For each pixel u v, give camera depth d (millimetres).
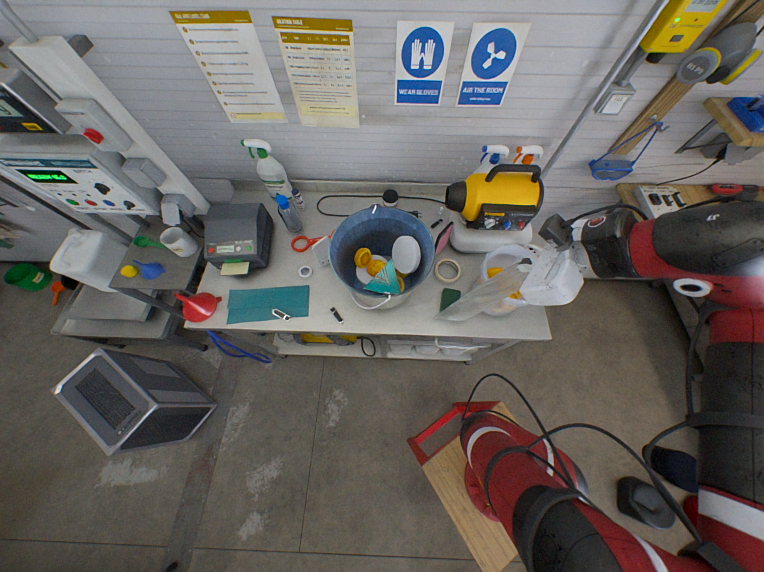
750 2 613
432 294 979
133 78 821
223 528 1361
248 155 1067
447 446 917
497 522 829
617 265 385
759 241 274
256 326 925
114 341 1652
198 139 1009
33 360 1722
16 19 526
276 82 818
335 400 1622
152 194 935
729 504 275
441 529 1361
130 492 1425
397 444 1523
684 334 1804
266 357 1715
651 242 346
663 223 339
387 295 711
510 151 1011
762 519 256
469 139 971
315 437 1537
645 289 1949
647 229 354
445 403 1616
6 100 628
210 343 1772
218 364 1713
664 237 332
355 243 925
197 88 842
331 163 1090
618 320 1846
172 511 1390
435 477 879
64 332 1445
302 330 919
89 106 633
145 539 1342
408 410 1599
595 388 1654
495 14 660
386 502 1408
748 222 280
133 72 806
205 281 1000
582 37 695
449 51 730
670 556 260
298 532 1355
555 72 769
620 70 759
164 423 1284
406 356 1572
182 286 1087
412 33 697
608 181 1127
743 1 616
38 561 1306
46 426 1559
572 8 646
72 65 591
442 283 998
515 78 787
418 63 758
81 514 1384
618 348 1762
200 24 695
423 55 741
